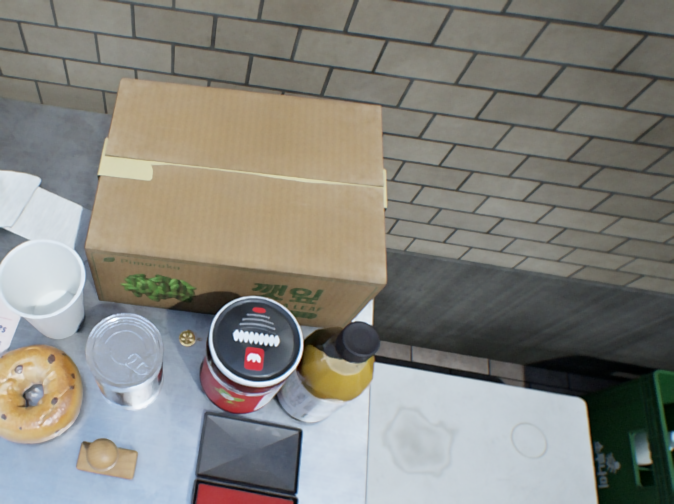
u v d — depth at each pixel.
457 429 1.159
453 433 1.155
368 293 0.553
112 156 0.580
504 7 0.568
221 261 0.532
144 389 0.545
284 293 0.578
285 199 0.562
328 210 0.557
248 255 0.535
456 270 1.047
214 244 0.539
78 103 0.818
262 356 0.487
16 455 0.595
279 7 0.614
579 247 0.921
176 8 0.639
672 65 0.593
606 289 1.014
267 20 0.632
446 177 0.821
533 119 0.693
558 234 0.899
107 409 0.616
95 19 0.674
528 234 0.913
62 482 0.585
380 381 1.197
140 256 0.542
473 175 0.807
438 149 0.771
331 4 0.599
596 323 1.140
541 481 1.120
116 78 0.757
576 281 1.010
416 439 1.149
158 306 0.658
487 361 1.416
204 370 0.553
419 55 0.638
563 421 1.168
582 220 0.856
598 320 1.126
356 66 0.668
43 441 0.585
